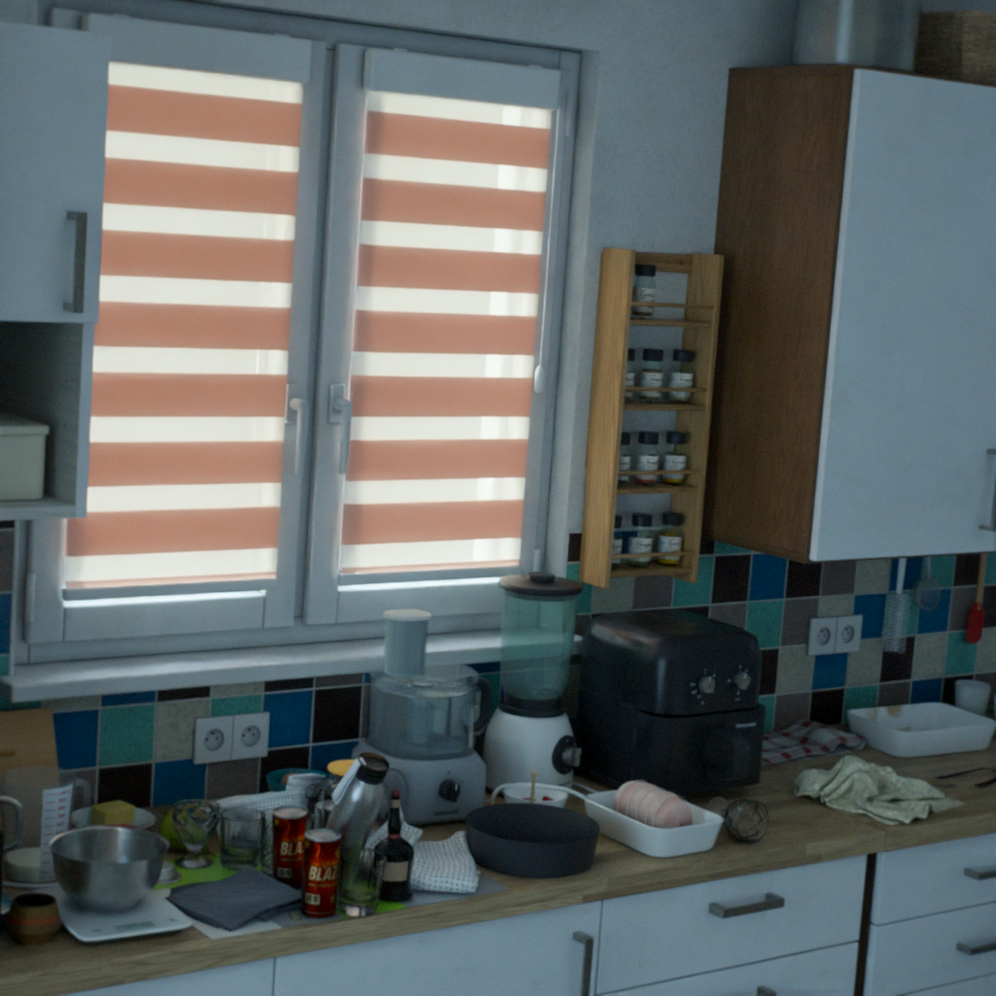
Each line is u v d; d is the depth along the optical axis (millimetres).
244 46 3347
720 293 3906
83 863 2839
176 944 2835
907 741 4123
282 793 3267
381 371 3612
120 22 3217
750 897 3477
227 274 3408
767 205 3870
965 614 4581
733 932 3466
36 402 3049
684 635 3669
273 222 3443
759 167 3886
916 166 3793
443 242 3646
